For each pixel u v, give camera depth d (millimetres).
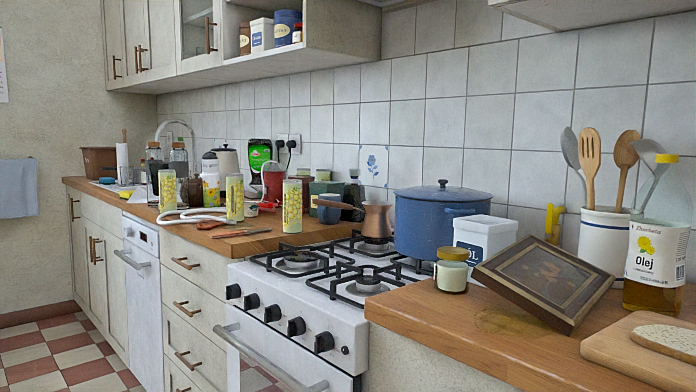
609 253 881
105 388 2105
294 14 1496
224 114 2418
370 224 1332
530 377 585
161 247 1639
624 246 873
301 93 1890
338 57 1499
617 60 1008
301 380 947
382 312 780
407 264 1148
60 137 2813
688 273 942
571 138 1020
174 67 2077
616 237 873
